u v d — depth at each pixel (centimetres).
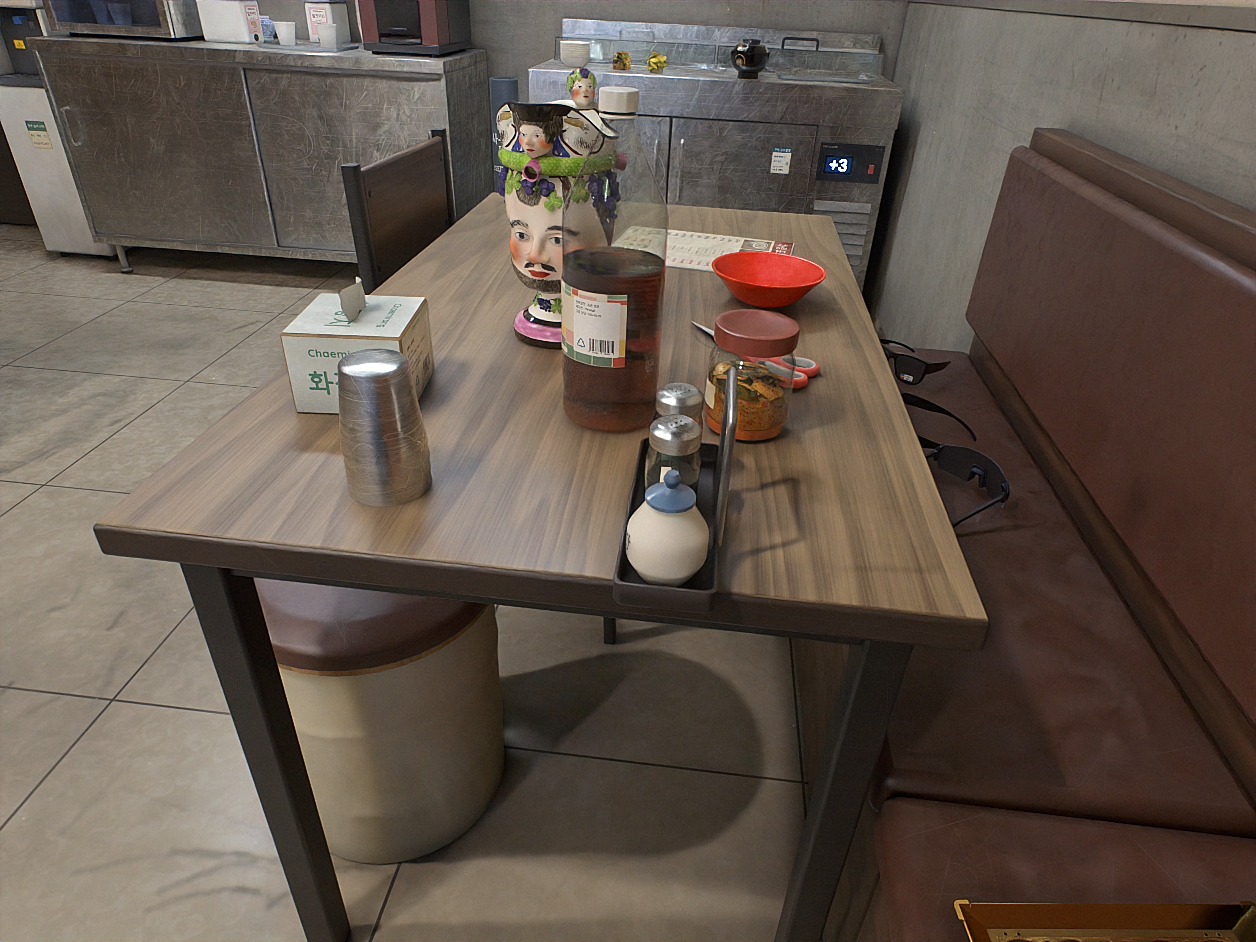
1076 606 100.3
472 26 307.3
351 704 96.3
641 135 261.2
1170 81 113.9
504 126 84.1
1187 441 87.9
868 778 72.4
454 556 60.8
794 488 71.0
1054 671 90.4
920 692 86.9
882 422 82.7
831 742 73.1
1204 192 101.9
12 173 359.6
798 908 84.6
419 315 81.4
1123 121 126.1
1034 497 121.9
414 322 79.6
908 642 58.7
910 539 65.1
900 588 59.7
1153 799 76.4
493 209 151.2
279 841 89.8
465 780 113.1
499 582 60.4
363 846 111.9
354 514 64.9
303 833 89.0
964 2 216.7
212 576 68.7
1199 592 83.5
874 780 79.1
